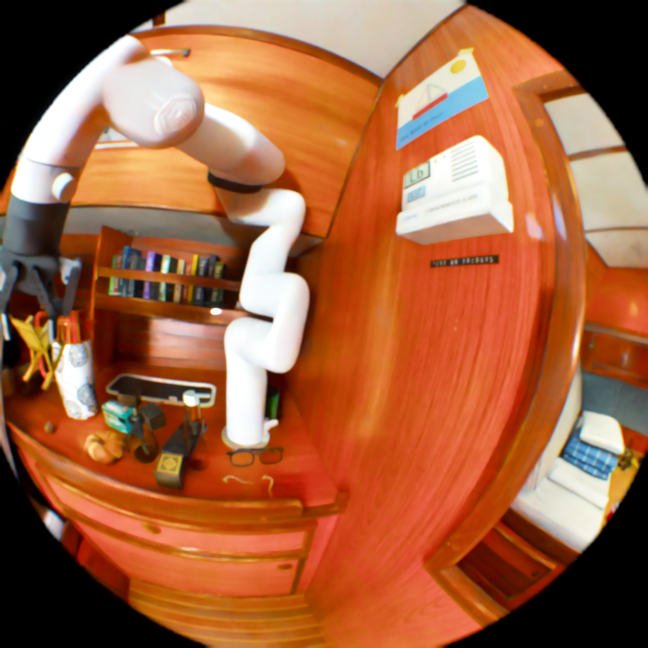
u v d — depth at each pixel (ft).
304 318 1.509
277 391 2.102
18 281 0.174
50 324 0.343
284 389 2.834
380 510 0.804
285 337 1.356
